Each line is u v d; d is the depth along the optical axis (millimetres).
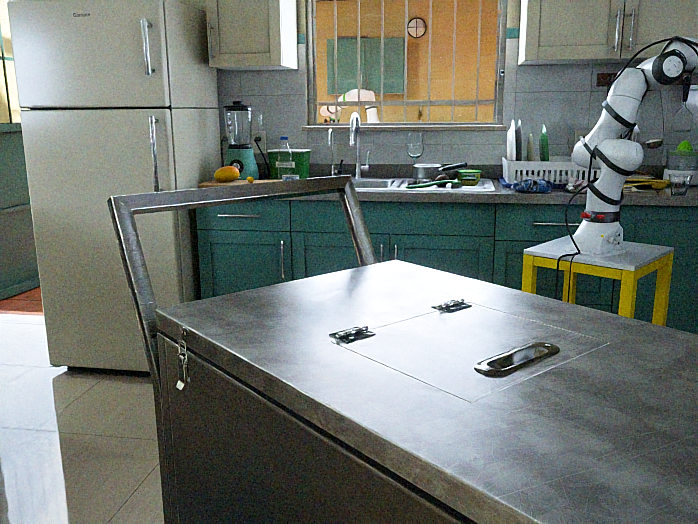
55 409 2786
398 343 923
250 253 2995
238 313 1066
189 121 3015
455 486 590
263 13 2998
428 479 617
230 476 961
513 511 540
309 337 951
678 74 2140
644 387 772
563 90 3143
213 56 3055
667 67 2131
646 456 619
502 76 3218
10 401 2867
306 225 2911
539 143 3024
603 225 2232
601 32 2774
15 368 3235
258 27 3016
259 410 860
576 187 2710
